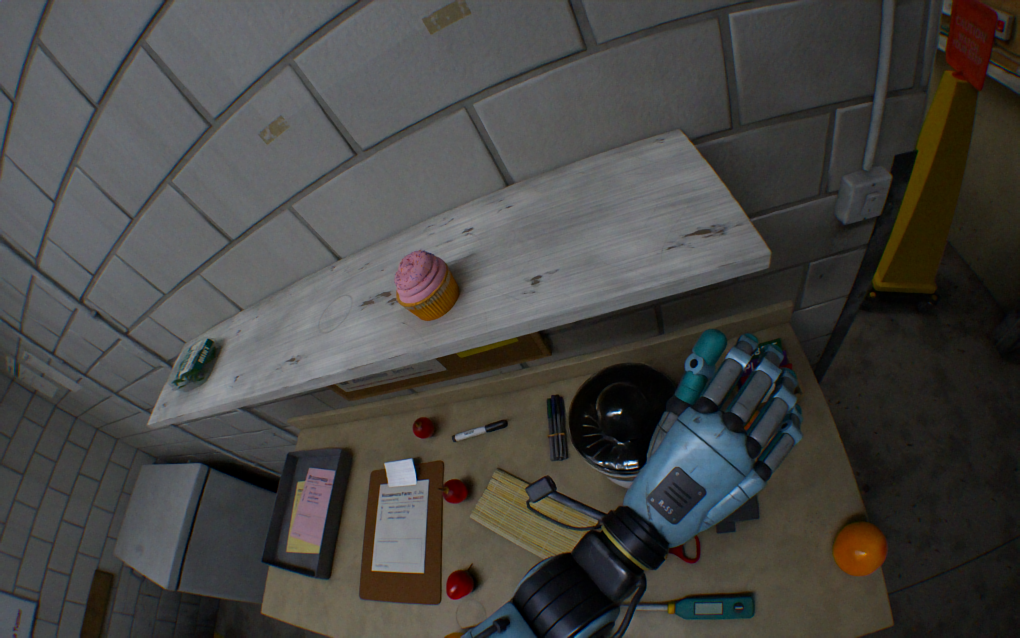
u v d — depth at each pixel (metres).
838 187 0.427
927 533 0.766
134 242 0.513
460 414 0.892
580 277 0.323
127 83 0.304
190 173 0.423
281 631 1.609
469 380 0.867
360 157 0.436
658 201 0.335
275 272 0.589
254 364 0.507
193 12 0.263
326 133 0.403
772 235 0.512
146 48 0.280
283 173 0.442
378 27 0.311
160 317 0.689
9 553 0.853
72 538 1.213
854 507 0.428
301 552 0.831
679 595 0.488
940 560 0.690
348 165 0.444
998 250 0.884
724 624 0.430
